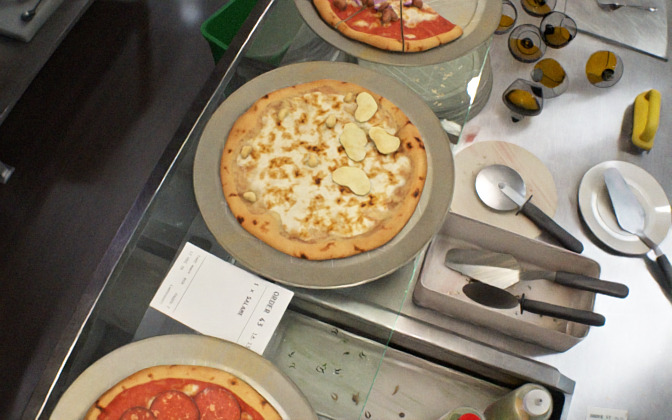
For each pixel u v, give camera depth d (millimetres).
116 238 648
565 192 1148
